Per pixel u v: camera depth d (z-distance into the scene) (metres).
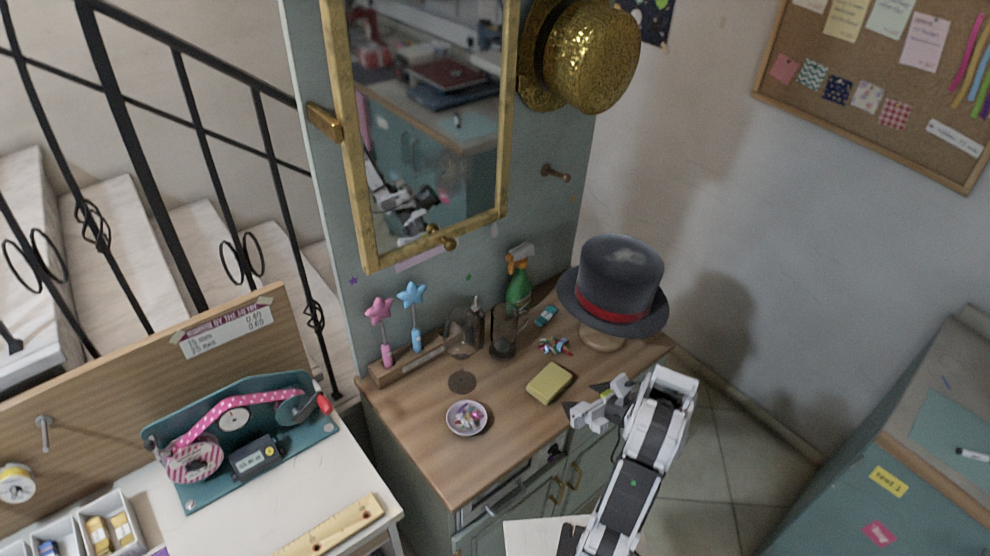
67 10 1.169
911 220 1.406
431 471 1.058
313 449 1.016
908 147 1.330
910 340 1.538
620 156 2.214
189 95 0.736
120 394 0.844
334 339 1.503
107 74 0.643
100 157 1.431
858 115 1.406
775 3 1.462
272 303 0.960
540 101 1.090
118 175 1.494
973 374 1.222
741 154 1.772
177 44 0.676
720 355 2.220
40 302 0.833
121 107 0.678
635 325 1.209
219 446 0.904
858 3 1.275
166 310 1.076
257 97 0.807
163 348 0.856
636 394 0.786
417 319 1.236
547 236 1.401
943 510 1.038
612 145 2.224
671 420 0.675
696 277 2.155
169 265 1.453
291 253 1.792
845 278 1.645
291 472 0.976
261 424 0.998
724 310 2.107
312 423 1.052
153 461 0.969
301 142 1.848
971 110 1.160
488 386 1.225
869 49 1.306
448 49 0.780
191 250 1.508
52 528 0.806
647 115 2.018
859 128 1.419
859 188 1.496
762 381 2.092
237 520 0.898
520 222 1.288
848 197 1.534
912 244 1.429
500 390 1.218
